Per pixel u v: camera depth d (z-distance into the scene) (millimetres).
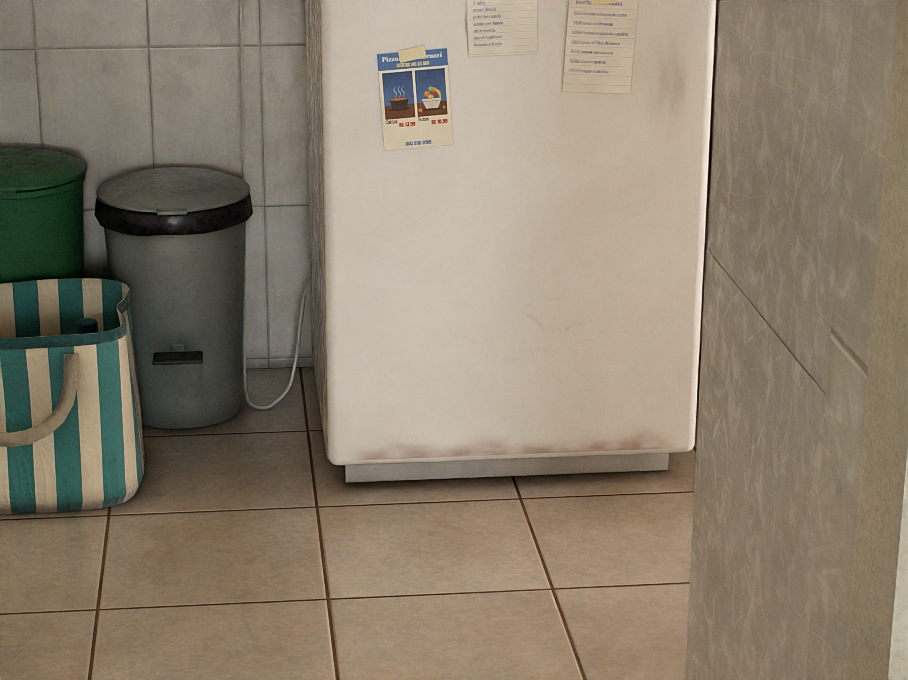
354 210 3091
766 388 1483
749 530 1546
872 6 1134
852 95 1176
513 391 3218
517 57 3041
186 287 3449
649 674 2721
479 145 3079
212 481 3333
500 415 3229
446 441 3234
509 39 3029
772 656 1490
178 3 3604
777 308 1446
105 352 3139
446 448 3238
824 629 1267
